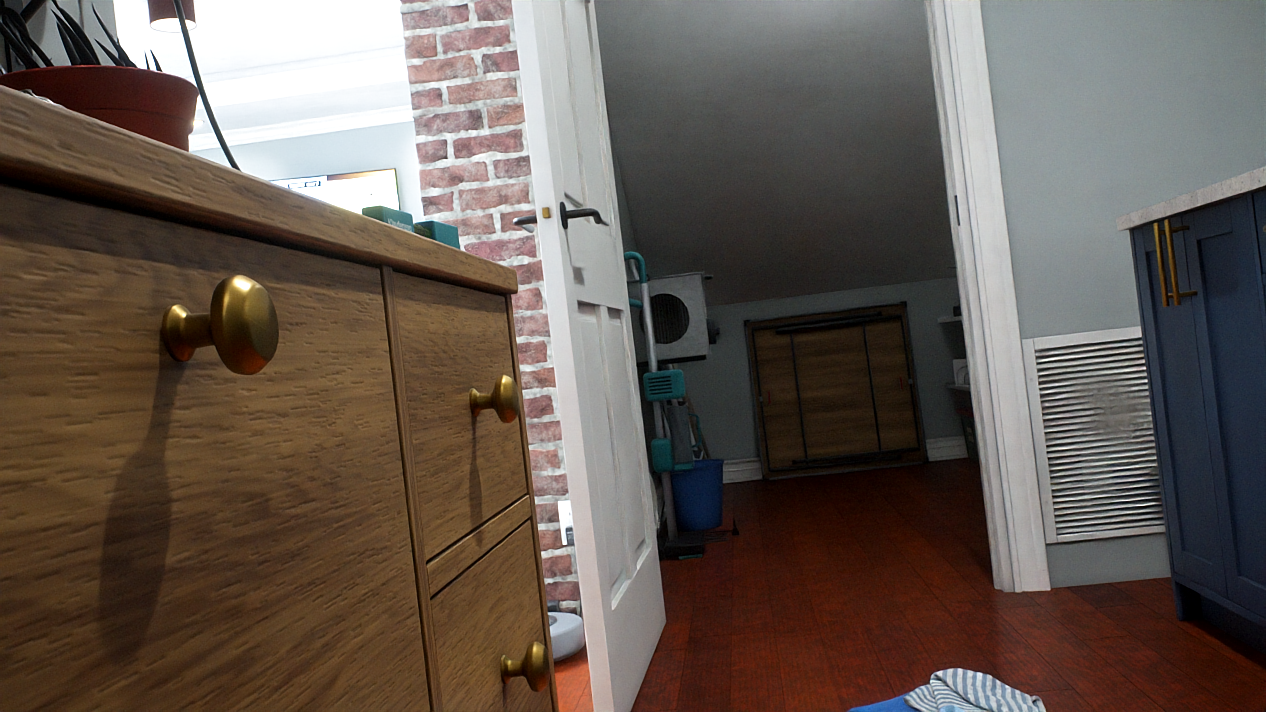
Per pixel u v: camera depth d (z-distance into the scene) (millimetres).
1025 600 2818
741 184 5270
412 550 623
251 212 441
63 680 303
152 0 5150
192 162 396
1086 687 2120
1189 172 2881
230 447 417
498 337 912
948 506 4408
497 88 3048
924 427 5983
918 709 1995
